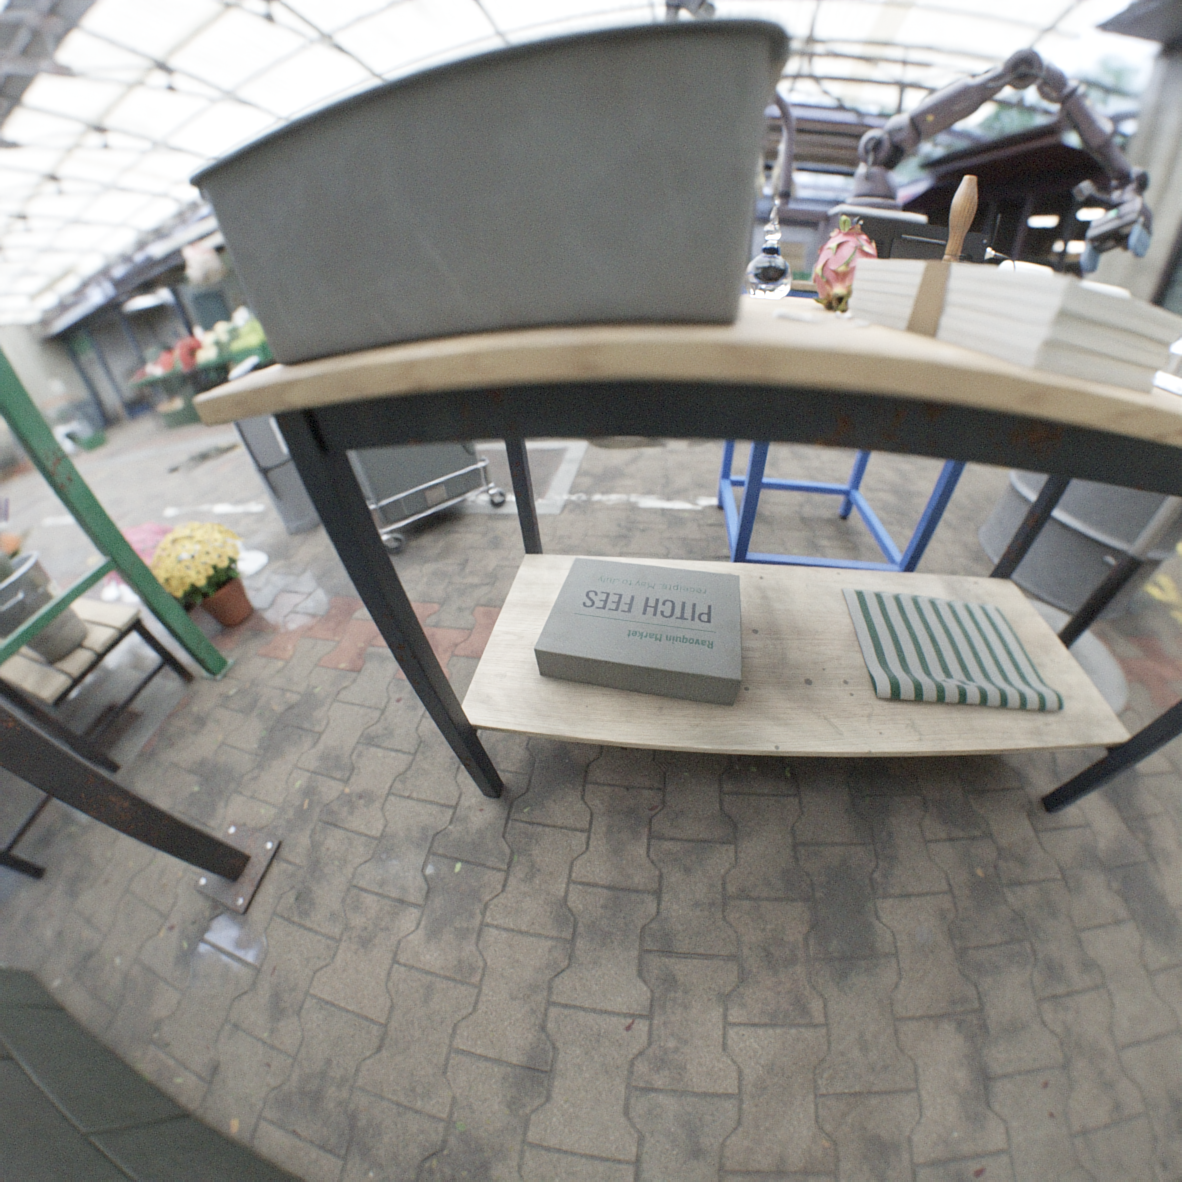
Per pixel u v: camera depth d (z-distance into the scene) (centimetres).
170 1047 38.6
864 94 246.1
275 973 50.9
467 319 23.3
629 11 191.1
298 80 219.0
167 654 95.3
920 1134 30.4
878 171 61.6
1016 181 252.4
